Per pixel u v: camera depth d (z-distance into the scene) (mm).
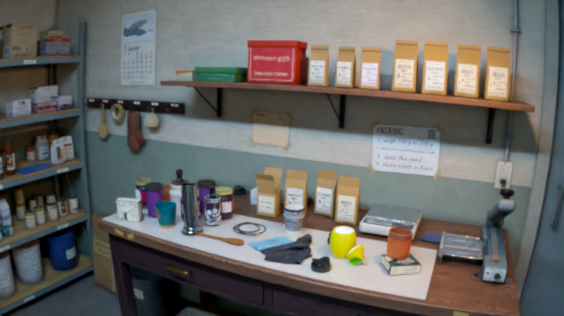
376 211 1709
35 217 2302
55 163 2404
